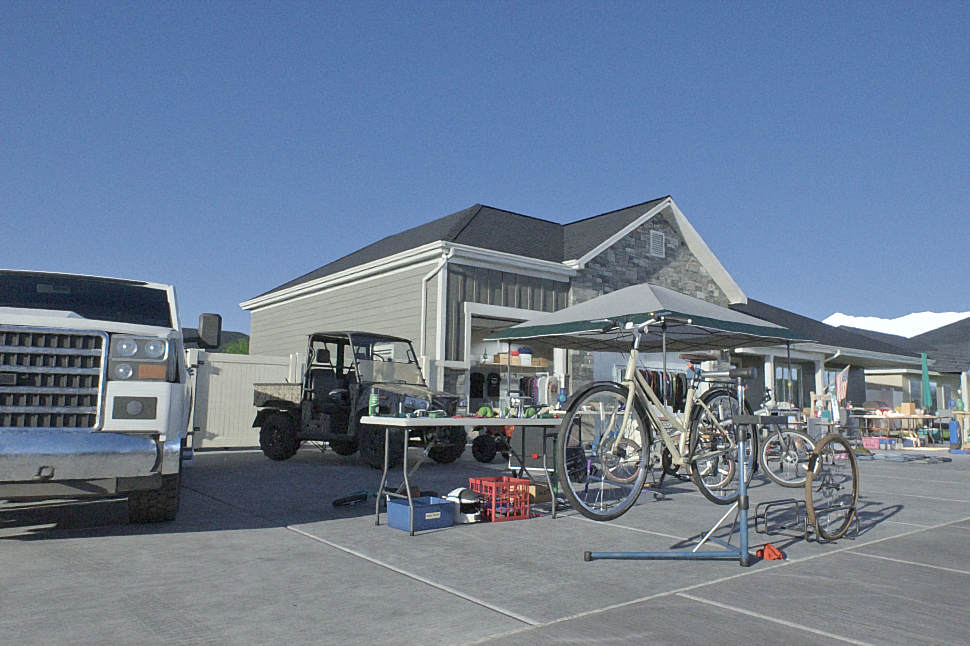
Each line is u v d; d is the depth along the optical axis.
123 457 3.783
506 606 2.848
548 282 16.227
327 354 9.797
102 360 3.797
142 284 5.793
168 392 3.920
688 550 4.029
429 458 10.414
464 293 14.655
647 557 3.822
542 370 25.567
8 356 3.662
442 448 9.593
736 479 8.111
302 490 6.430
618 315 10.756
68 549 3.771
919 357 27.482
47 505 5.283
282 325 21.124
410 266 15.335
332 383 9.790
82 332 3.771
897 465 10.629
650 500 6.009
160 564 3.466
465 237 15.134
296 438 9.484
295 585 3.116
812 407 17.479
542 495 5.887
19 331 3.659
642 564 3.650
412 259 14.915
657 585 3.226
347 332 9.164
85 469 3.686
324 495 6.115
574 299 16.537
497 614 2.738
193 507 5.309
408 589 3.082
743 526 3.663
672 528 4.752
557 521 4.957
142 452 3.851
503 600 2.935
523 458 5.393
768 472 7.402
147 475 3.892
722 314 11.852
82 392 3.747
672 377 17.291
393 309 15.796
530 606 2.854
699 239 19.232
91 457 3.695
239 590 3.018
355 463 9.350
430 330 14.491
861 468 9.961
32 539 4.018
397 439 8.384
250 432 11.461
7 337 3.669
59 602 2.796
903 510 5.808
